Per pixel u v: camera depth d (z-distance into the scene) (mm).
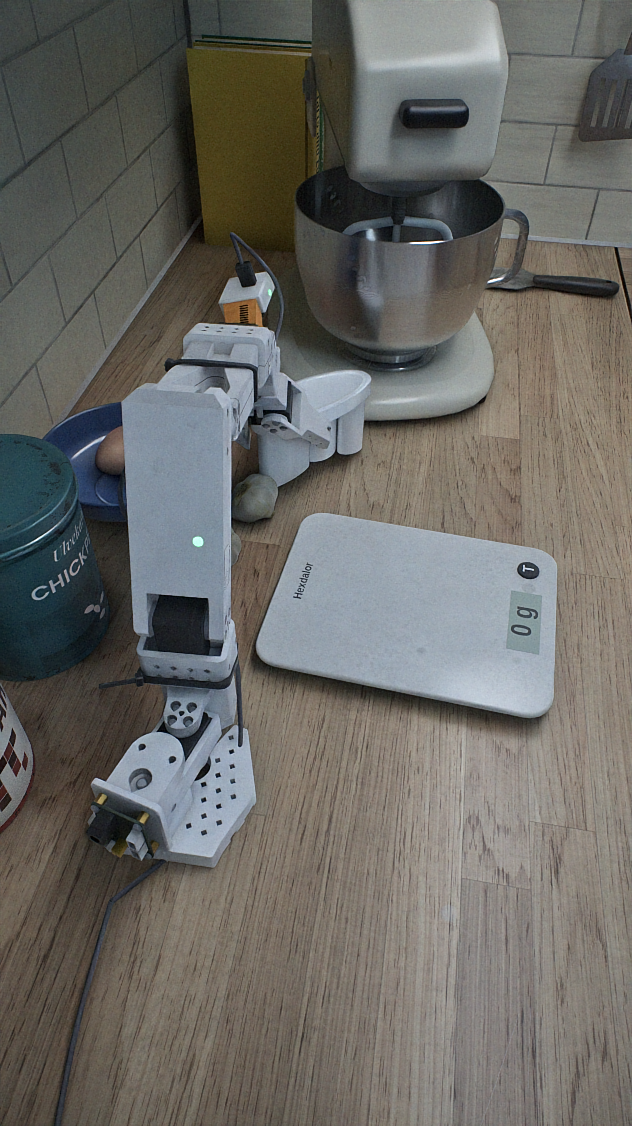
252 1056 402
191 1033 409
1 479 503
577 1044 408
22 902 454
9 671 554
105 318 870
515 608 597
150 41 900
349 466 747
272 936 443
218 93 955
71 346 796
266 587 633
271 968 431
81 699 554
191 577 420
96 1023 411
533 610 596
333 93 682
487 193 759
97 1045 404
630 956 439
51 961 432
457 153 620
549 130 1021
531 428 795
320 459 712
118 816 415
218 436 388
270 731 537
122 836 435
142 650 446
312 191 772
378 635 576
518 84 990
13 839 481
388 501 711
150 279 990
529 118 1015
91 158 790
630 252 1095
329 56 692
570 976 431
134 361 874
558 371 873
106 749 526
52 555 502
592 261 1073
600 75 937
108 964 431
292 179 1012
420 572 623
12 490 496
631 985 428
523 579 619
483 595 606
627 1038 410
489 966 434
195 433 388
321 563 628
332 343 837
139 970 429
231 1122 382
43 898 456
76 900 455
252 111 963
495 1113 387
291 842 482
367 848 480
